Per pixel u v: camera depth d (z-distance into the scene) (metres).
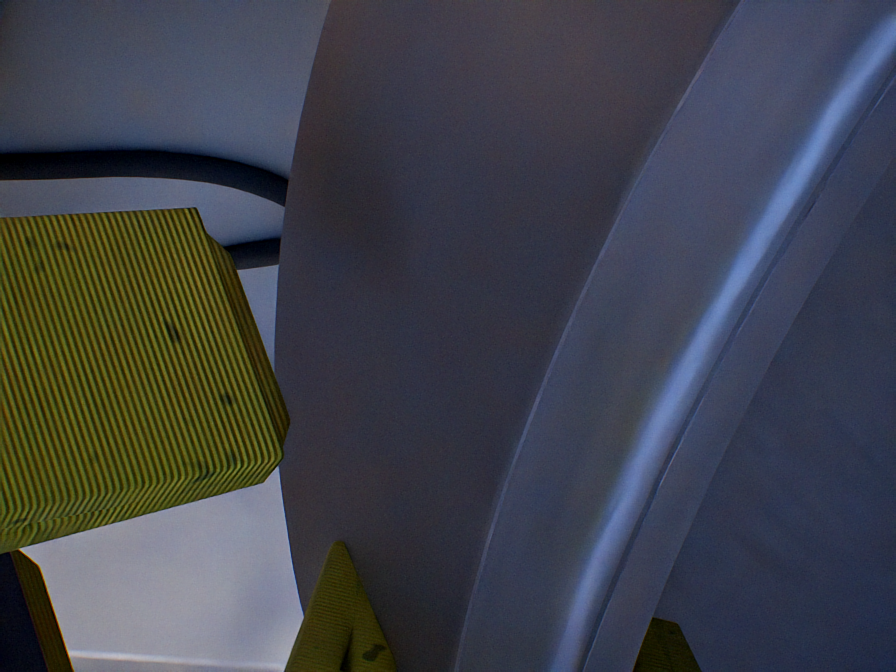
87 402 0.092
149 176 0.484
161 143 0.482
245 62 0.449
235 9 0.433
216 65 0.452
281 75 0.452
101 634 0.551
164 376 0.095
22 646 0.139
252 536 0.557
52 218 0.095
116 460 0.091
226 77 0.455
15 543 0.092
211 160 0.481
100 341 0.094
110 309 0.095
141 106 0.470
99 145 0.487
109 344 0.094
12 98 0.474
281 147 0.477
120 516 0.095
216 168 0.481
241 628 0.543
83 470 0.090
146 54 0.451
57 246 0.095
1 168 0.492
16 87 0.469
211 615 0.547
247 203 0.501
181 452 0.093
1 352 0.090
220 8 0.433
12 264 0.093
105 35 0.447
